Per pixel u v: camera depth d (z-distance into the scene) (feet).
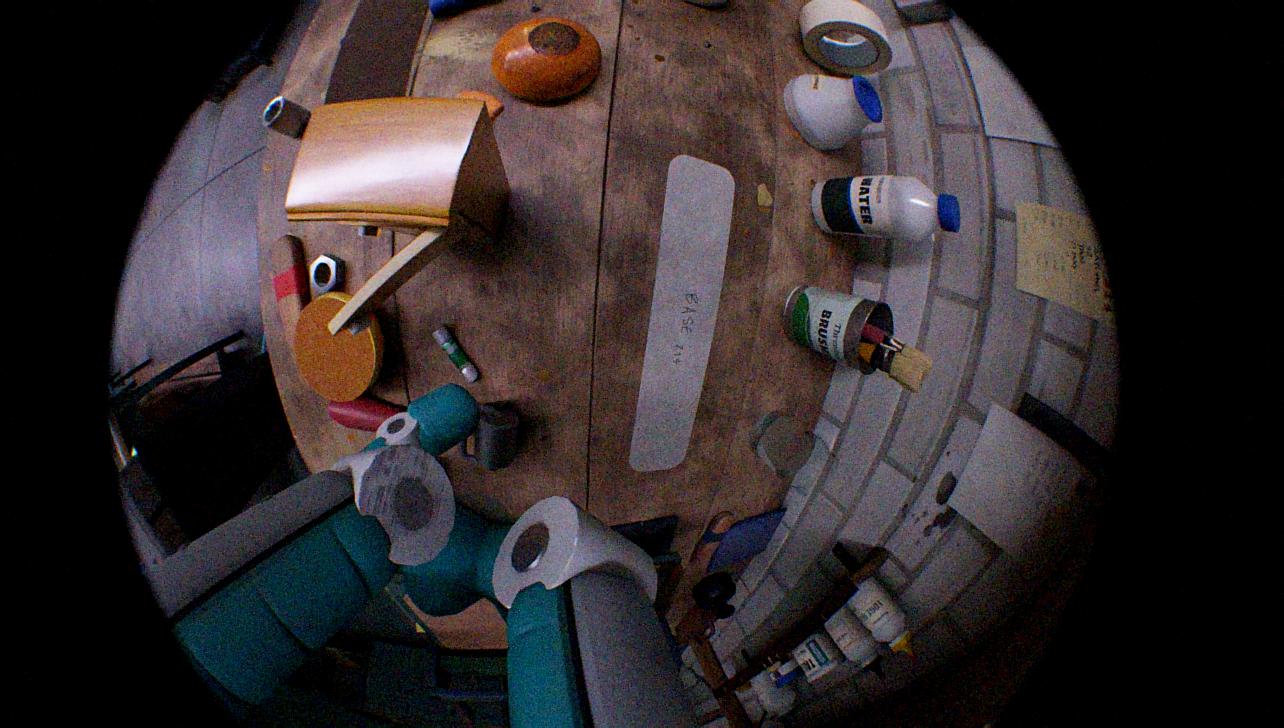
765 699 1.079
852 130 0.580
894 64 0.394
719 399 1.086
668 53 0.539
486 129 0.278
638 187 0.724
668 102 0.623
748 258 0.890
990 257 0.425
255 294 2.071
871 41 0.295
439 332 0.707
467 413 0.306
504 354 0.822
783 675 1.033
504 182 0.549
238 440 1.118
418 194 0.252
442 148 0.236
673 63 0.559
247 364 1.364
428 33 0.337
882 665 0.662
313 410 0.692
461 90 0.477
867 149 0.797
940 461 0.704
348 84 0.325
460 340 0.771
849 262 1.006
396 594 0.759
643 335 0.909
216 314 1.771
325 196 0.206
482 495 0.187
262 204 0.374
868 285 1.019
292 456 3.090
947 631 0.433
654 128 0.655
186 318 1.367
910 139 0.564
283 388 0.624
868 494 1.044
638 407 0.999
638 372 0.955
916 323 0.813
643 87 0.588
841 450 1.230
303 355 0.517
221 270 1.597
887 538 0.902
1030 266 0.259
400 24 0.271
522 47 0.383
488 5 0.335
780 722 1.096
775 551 1.627
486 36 0.403
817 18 0.335
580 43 0.409
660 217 0.774
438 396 0.294
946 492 0.653
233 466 0.997
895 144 0.648
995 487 0.440
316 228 0.502
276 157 0.328
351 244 0.566
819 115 0.596
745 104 0.655
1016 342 0.380
